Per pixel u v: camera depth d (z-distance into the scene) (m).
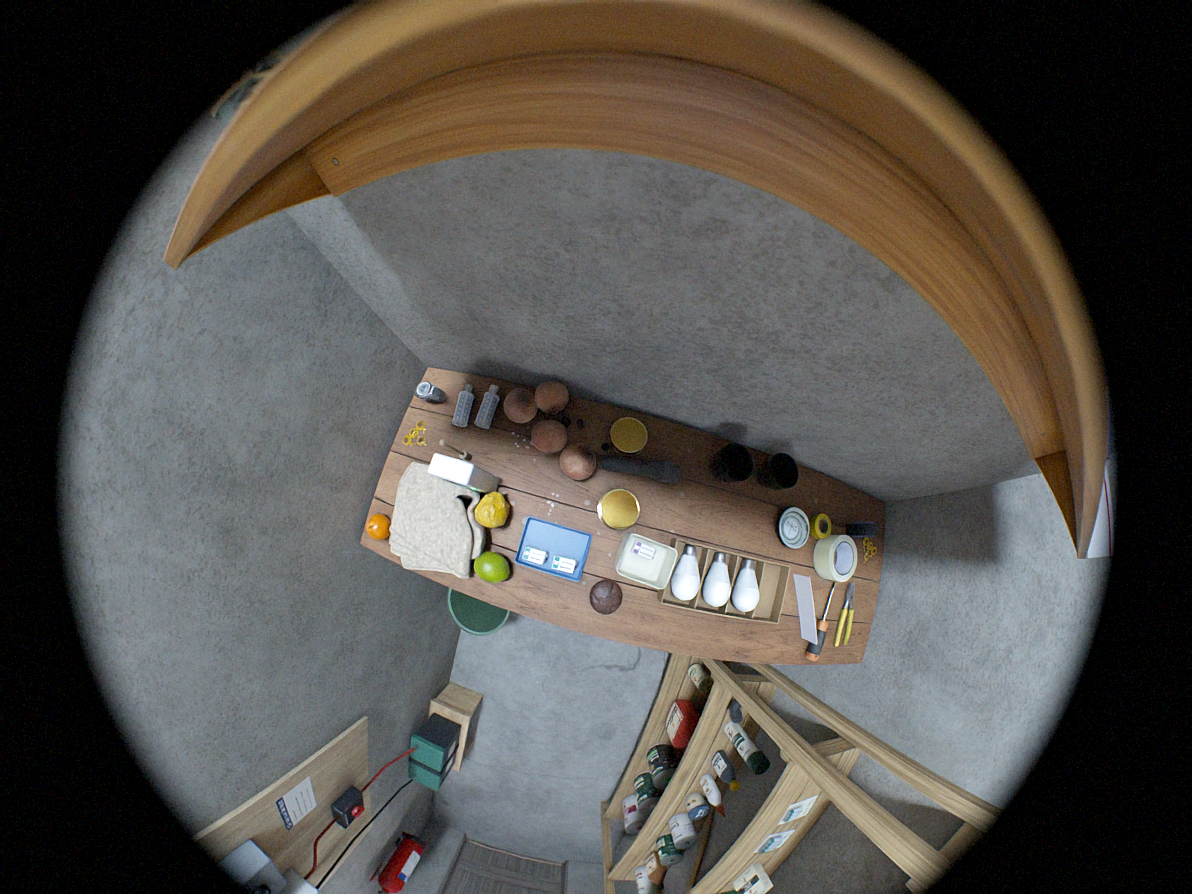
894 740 0.208
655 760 0.878
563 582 0.473
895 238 0.074
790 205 0.111
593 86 0.062
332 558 0.418
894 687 0.291
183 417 0.101
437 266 0.265
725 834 0.424
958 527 0.267
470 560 0.452
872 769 0.207
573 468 0.451
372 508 0.498
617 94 0.066
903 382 0.195
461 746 0.894
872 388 0.236
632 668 1.200
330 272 0.250
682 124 0.078
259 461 0.236
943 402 0.170
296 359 0.259
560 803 0.982
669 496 0.507
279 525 0.286
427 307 0.354
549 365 0.466
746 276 0.193
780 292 0.192
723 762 0.568
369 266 0.259
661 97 0.063
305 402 0.300
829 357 0.234
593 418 0.540
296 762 0.208
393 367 0.481
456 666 1.188
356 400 0.411
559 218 0.188
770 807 0.259
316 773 0.241
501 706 1.143
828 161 0.059
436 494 0.473
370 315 0.370
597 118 0.085
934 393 0.172
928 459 0.277
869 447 0.349
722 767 0.554
